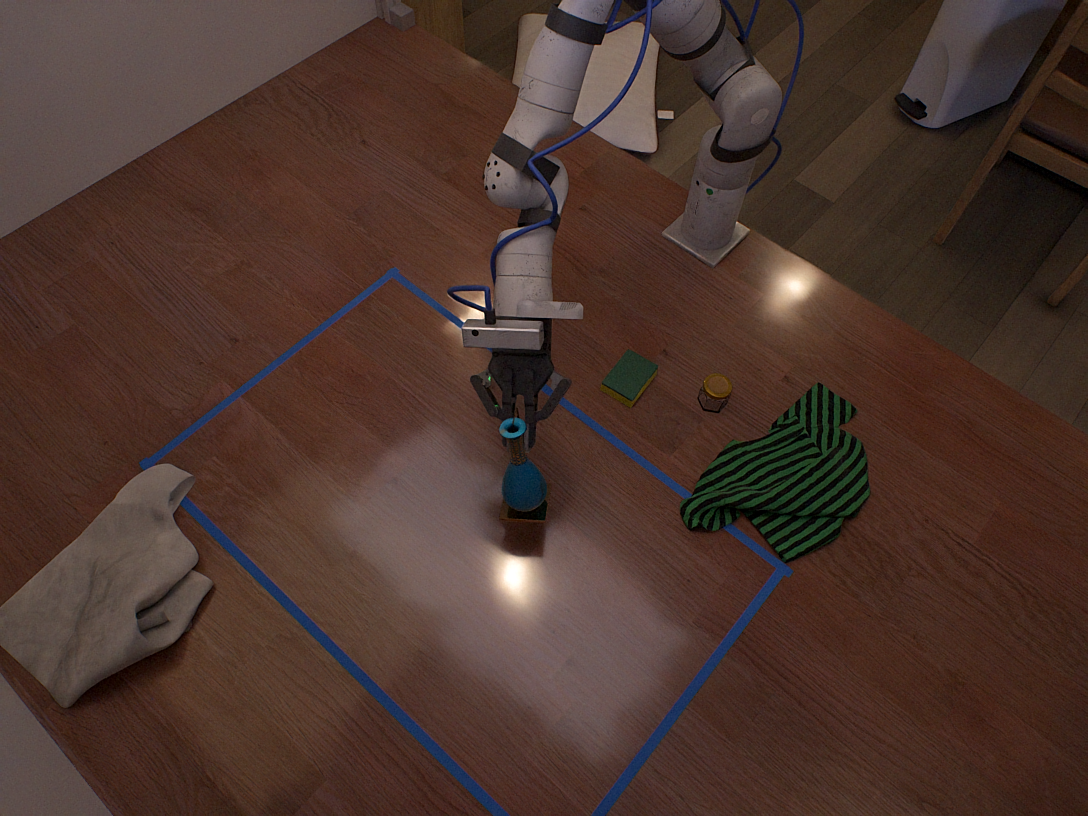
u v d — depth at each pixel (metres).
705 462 1.228
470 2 3.088
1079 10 1.868
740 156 1.248
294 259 1.405
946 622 1.113
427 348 1.319
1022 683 1.074
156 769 0.988
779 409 1.280
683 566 1.142
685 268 1.423
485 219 1.467
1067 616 1.122
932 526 1.185
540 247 0.995
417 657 1.066
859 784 1.004
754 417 1.271
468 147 1.562
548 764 1.005
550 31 0.906
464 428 1.245
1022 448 1.258
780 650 1.086
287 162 1.526
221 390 1.266
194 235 1.426
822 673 1.072
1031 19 2.554
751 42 3.017
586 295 1.385
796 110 2.829
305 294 1.367
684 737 1.026
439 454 1.220
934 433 1.267
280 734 1.013
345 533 1.151
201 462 1.201
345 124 1.584
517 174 0.962
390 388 1.277
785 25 3.077
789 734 1.032
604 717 1.035
